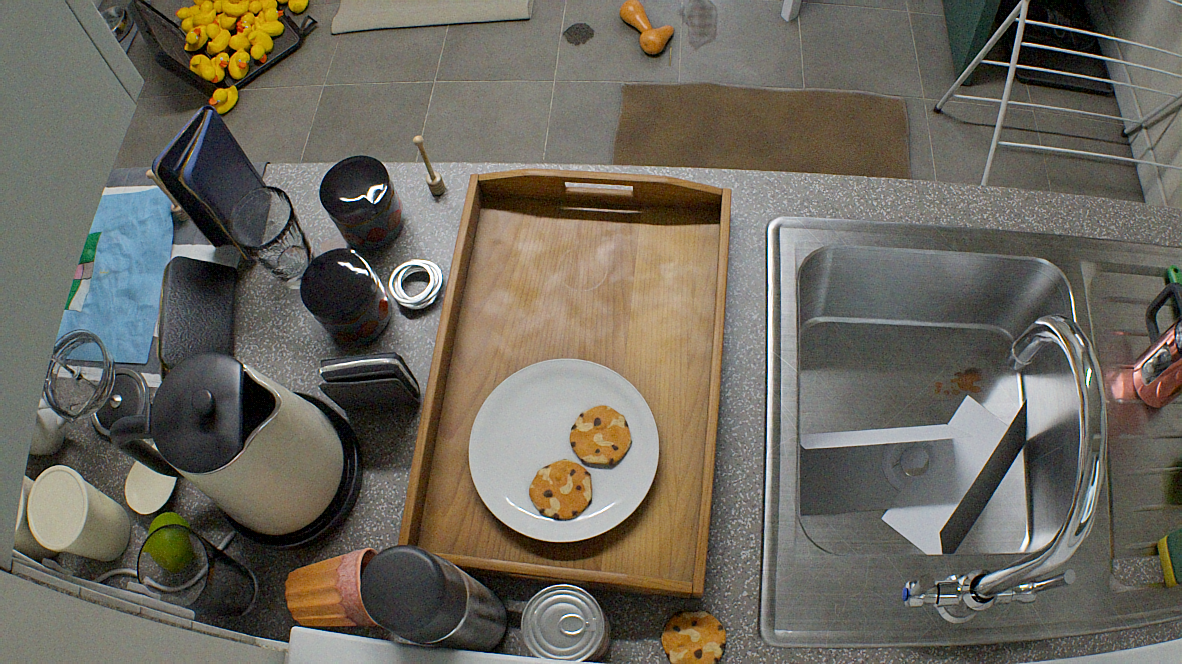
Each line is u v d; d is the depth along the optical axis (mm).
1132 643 798
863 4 2366
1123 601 819
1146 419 909
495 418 949
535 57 2352
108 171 478
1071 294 980
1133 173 2082
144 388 1006
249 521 858
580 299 1014
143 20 2155
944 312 1135
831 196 1057
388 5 2477
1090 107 2179
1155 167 1972
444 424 963
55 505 841
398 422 977
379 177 1011
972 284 1067
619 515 891
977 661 818
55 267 432
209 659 562
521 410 955
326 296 952
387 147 2263
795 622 854
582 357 984
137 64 2510
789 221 1042
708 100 2237
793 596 866
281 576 912
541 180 1033
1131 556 845
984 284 1064
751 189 1069
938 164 2126
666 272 1020
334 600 828
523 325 1005
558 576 835
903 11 2349
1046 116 2172
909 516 1054
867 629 844
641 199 1046
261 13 2438
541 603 782
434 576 643
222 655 582
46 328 425
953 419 1100
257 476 786
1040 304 1054
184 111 2394
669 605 875
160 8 2615
